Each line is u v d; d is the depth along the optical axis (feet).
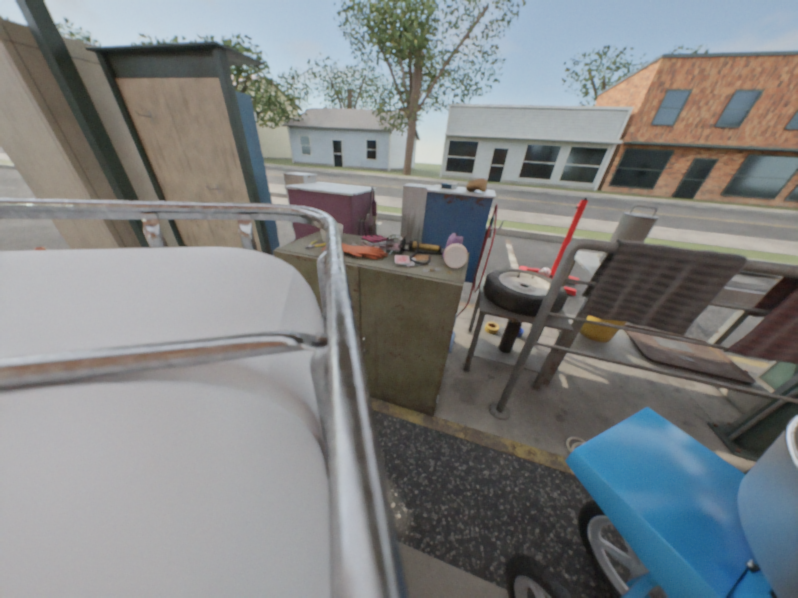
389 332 3.874
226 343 0.525
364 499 0.241
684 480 1.678
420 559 2.970
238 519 0.415
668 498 1.579
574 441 4.357
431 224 4.702
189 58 4.598
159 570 0.322
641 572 2.470
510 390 4.384
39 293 0.717
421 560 2.963
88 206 1.259
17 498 0.324
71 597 0.277
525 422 4.620
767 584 1.128
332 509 0.249
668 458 1.802
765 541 1.095
